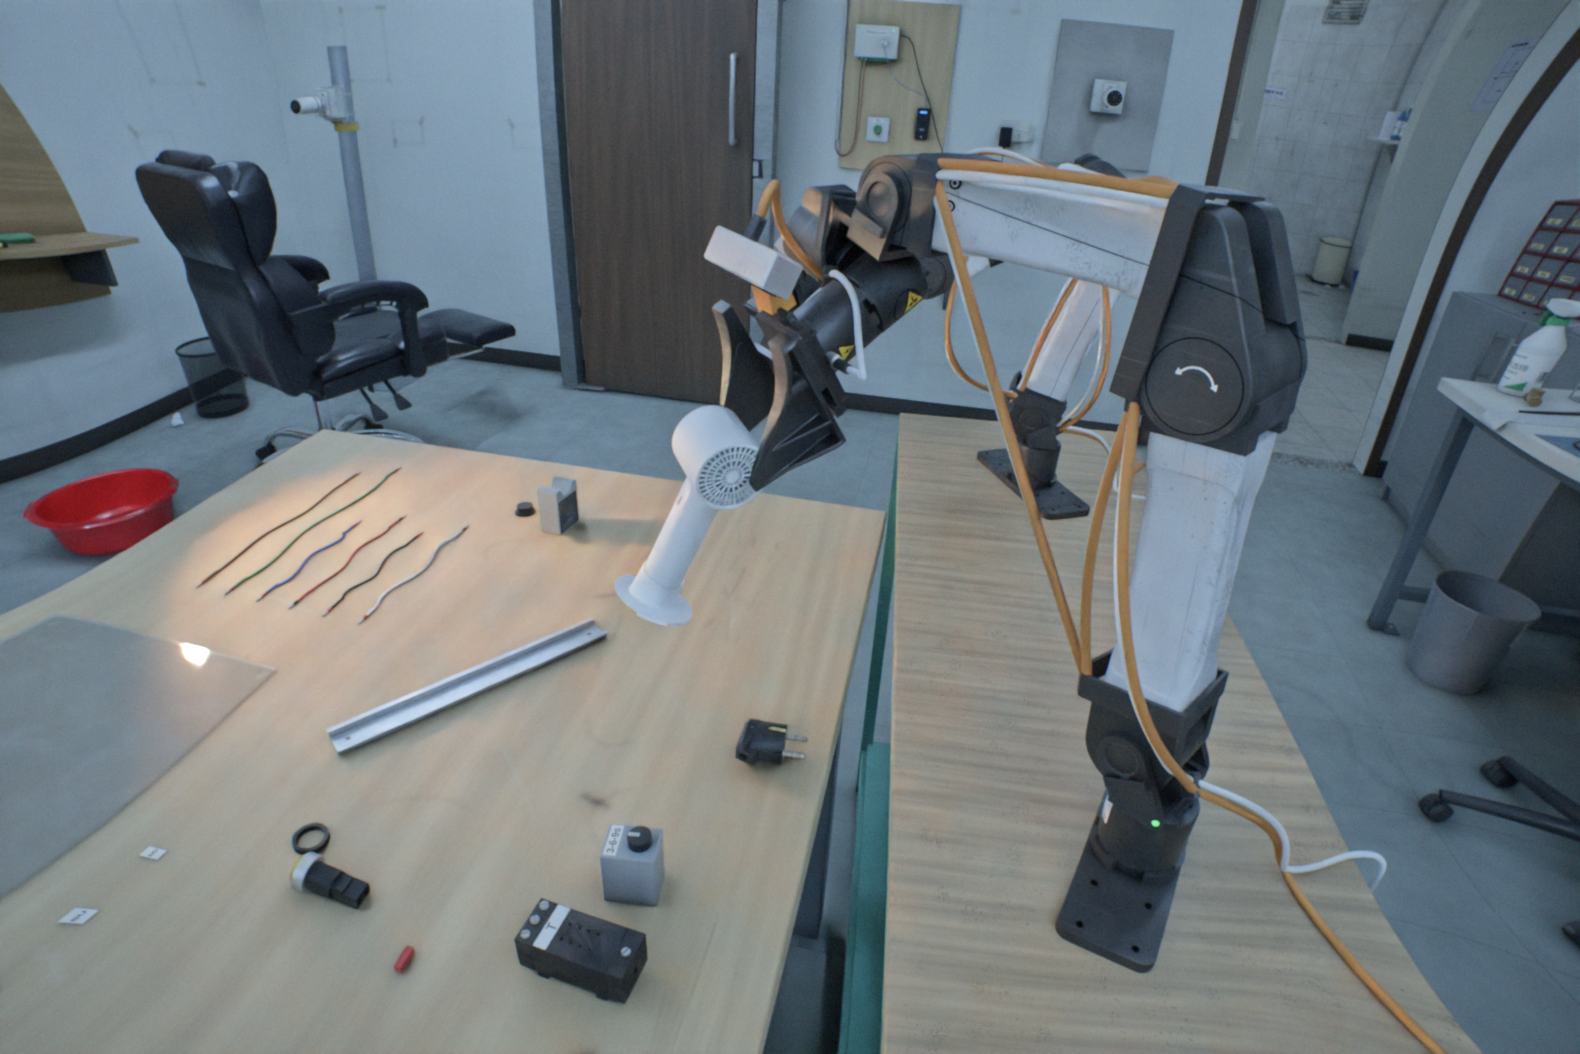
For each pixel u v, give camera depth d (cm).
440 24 337.3
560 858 63.6
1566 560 233.5
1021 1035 50.1
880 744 173.0
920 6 298.0
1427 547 287.1
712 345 359.4
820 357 60.4
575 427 344.2
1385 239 484.1
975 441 130.6
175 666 79.4
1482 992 145.6
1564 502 226.2
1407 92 615.4
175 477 289.7
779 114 327.2
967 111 312.4
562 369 380.4
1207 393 44.3
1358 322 509.8
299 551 99.0
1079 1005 51.9
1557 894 164.9
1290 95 641.5
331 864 61.4
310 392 264.7
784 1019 136.4
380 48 346.9
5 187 271.4
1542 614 228.3
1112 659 56.2
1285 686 218.2
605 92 320.5
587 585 95.8
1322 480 334.3
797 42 313.8
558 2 313.8
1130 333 46.0
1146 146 301.8
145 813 63.9
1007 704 77.2
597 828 66.3
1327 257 666.9
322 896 58.9
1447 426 276.9
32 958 54.9
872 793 161.5
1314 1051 49.5
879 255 59.1
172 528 101.8
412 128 361.1
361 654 83.3
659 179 331.7
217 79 333.7
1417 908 157.8
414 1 334.7
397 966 54.0
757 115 312.3
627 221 342.4
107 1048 50.2
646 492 116.5
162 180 222.4
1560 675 226.5
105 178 296.9
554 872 62.5
